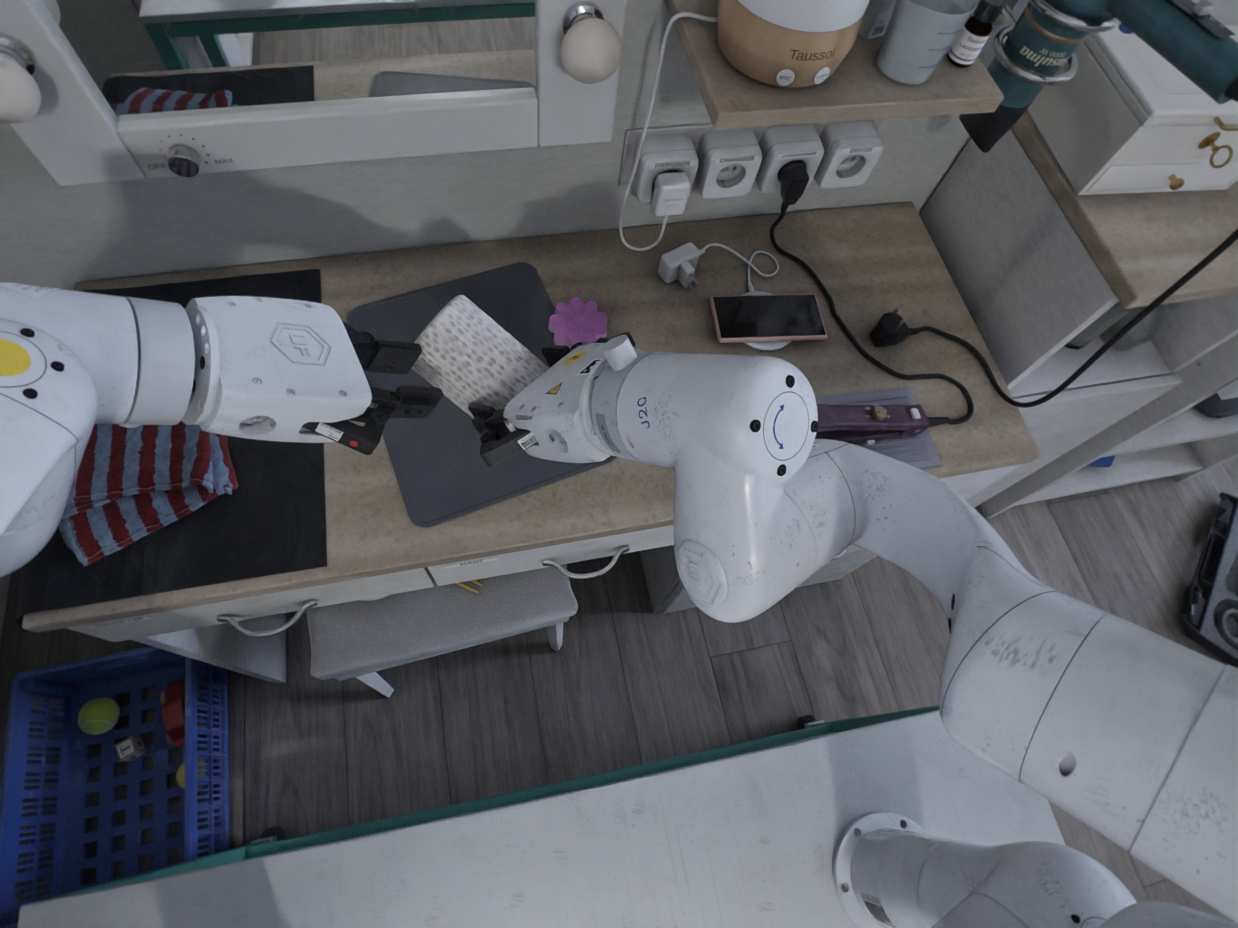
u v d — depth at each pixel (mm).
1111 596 1631
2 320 285
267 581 735
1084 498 1742
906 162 1002
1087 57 786
